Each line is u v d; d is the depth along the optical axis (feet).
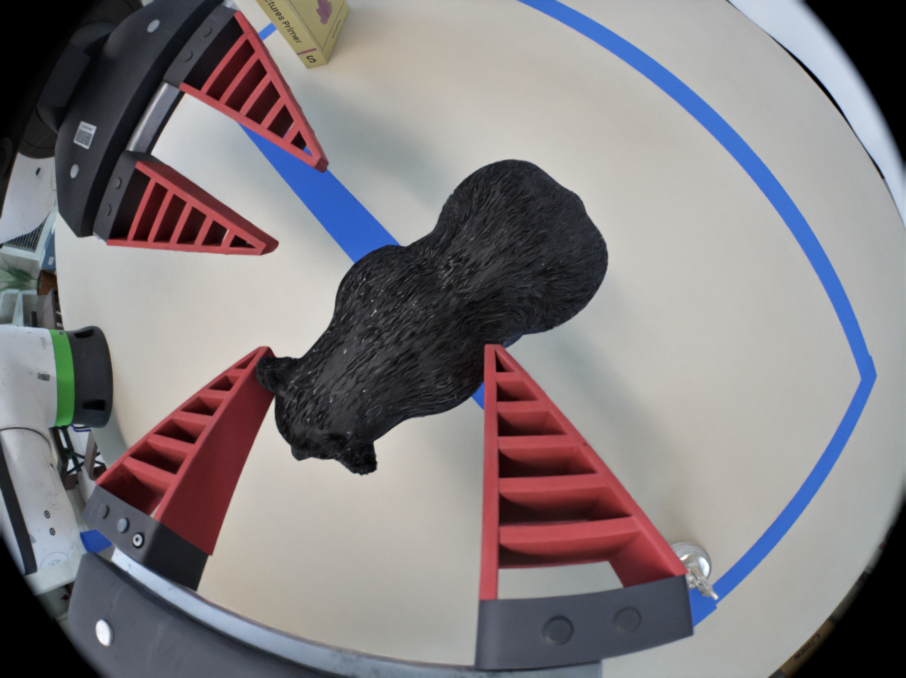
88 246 1.168
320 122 0.927
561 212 0.306
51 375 0.720
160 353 0.989
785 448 0.652
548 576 0.752
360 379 0.306
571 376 0.779
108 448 1.054
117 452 1.037
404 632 0.800
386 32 0.920
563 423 0.233
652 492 0.726
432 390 0.317
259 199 0.943
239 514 0.903
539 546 0.171
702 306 0.731
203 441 0.234
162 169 0.298
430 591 0.798
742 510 0.667
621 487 0.183
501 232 0.300
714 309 0.724
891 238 0.527
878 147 0.451
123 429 1.027
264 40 1.027
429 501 0.813
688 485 0.709
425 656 0.784
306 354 0.341
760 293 0.698
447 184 0.849
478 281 0.304
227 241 0.328
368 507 0.837
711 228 0.732
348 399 0.308
